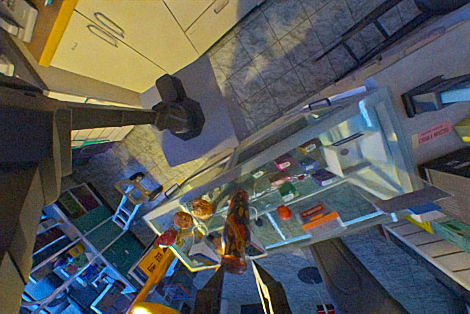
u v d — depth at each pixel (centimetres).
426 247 88.9
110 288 175.9
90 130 103.7
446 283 80.8
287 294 190.3
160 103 31.6
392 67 26.7
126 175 179.6
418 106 26.2
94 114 15.9
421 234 96.2
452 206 27.7
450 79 23.0
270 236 160.6
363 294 86.1
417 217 35.8
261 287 13.1
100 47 57.9
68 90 65.8
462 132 26.6
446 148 28.8
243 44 105.6
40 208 6.7
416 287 141.8
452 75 24.8
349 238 139.8
